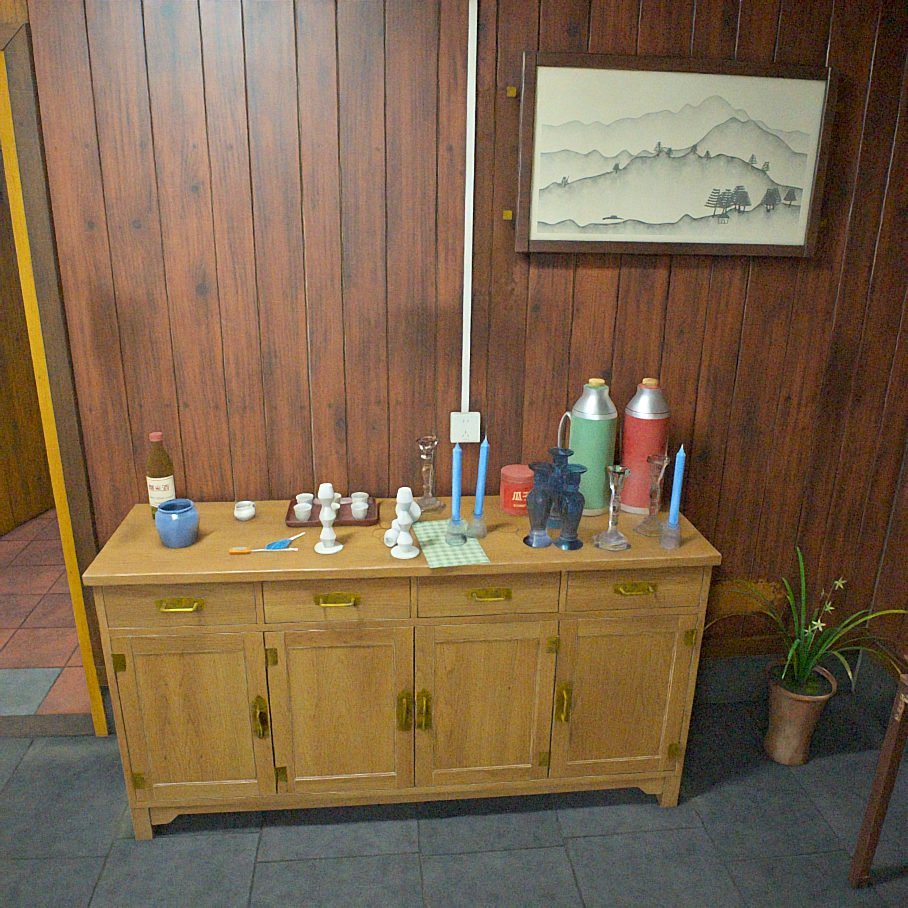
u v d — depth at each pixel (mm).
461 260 2186
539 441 2387
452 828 2217
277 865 2076
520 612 2024
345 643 2000
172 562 1925
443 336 2250
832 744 2576
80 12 1885
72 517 2287
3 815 2210
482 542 2070
